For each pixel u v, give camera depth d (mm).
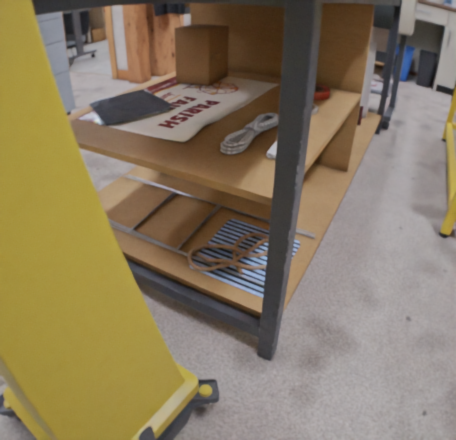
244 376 835
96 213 390
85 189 368
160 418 603
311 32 409
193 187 1278
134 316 493
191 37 1098
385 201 1465
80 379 429
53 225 345
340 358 873
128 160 771
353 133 1295
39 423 506
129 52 2690
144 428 582
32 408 390
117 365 487
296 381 823
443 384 789
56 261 360
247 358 876
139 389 547
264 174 704
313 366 856
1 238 298
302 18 403
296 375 837
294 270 954
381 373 832
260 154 775
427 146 1968
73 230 369
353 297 1041
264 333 810
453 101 1883
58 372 394
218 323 963
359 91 1194
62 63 1923
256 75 1334
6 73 256
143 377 548
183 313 987
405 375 822
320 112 1009
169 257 985
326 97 1110
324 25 1117
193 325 955
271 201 642
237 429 725
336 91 1201
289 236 615
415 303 1016
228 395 793
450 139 1741
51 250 351
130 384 524
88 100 2515
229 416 750
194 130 865
